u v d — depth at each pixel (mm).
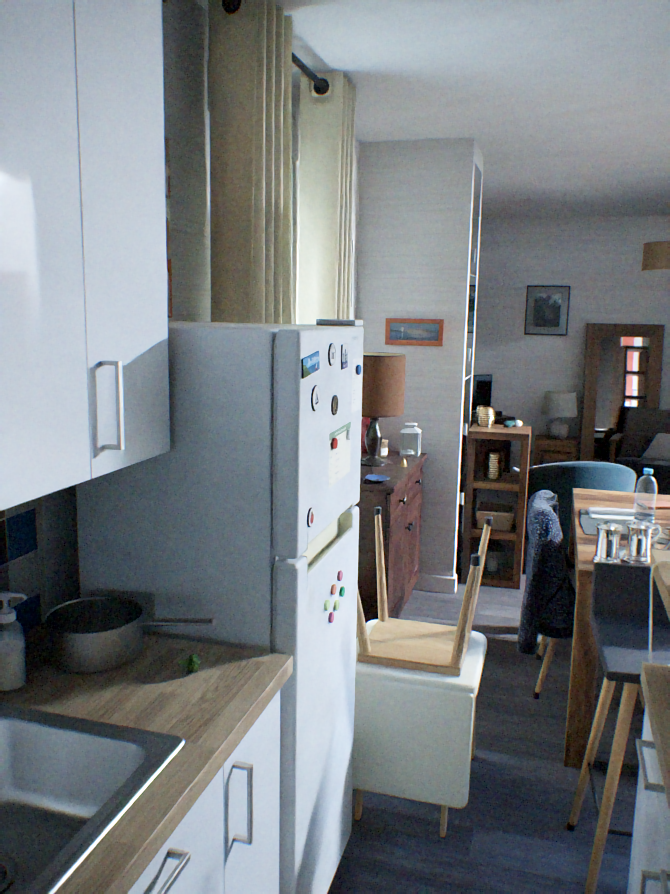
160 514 1744
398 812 2563
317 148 3050
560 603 3166
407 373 4428
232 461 1673
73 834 1327
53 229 1221
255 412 1639
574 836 2461
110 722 1393
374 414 3881
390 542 3648
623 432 7156
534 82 3116
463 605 2325
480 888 2231
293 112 3236
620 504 3641
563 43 2660
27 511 1740
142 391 1518
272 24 2296
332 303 3136
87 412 1343
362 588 3692
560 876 2285
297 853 1812
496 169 5029
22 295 1161
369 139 4213
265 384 1623
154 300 1540
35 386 1204
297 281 3133
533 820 2535
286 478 1644
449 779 2366
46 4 1170
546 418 7762
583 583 2709
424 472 4495
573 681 2776
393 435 4511
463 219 4205
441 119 3745
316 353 1685
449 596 4515
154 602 1787
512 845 2414
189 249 2419
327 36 2634
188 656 1662
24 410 1183
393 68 2969
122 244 1415
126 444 1474
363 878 2262
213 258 2329
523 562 5154
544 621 3217
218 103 2248
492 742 2990
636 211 6942
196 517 1720
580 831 2485
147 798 1180
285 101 2473
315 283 3124
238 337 1622
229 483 1684
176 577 1759
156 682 1545
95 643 1562
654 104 3408
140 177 1459
